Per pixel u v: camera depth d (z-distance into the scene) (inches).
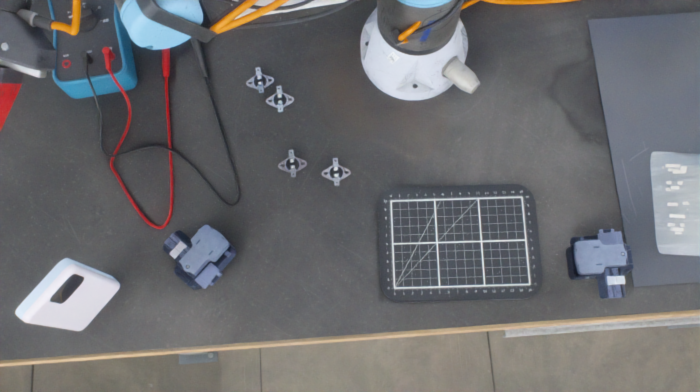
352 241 31.97
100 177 33.02
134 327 31.16
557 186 32.45
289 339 30.93
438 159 32.91
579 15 34.71
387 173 32.78
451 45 31.33
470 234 31.82
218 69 34.35
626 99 33.44
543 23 34.64
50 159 33.30
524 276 31.27
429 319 30.99
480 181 32.59
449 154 32.96
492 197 32.25
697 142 32.80
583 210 32.13
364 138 33.26
